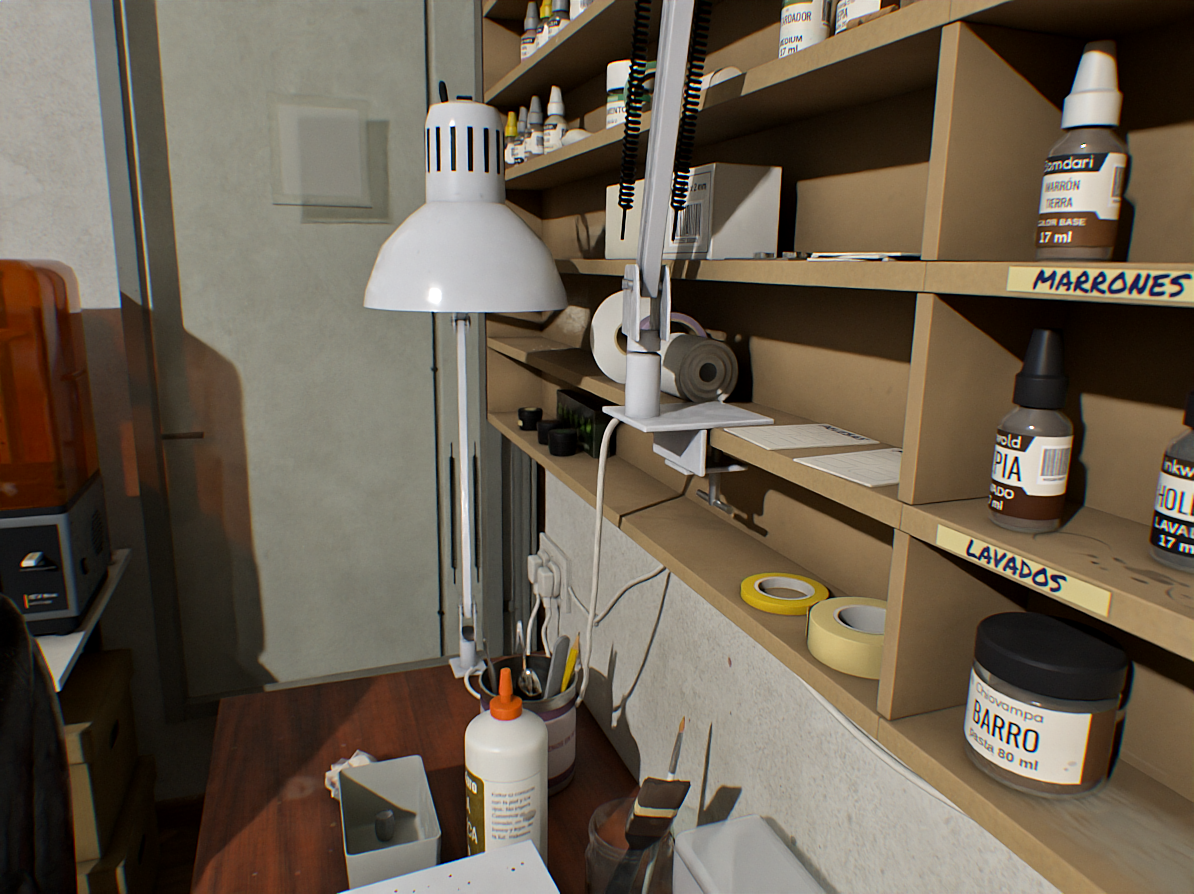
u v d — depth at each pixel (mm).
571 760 858
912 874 469
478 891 597
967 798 317
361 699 1021
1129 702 331
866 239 467
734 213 498
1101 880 268
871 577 481
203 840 767
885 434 462
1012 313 338
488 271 590
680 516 652
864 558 486
